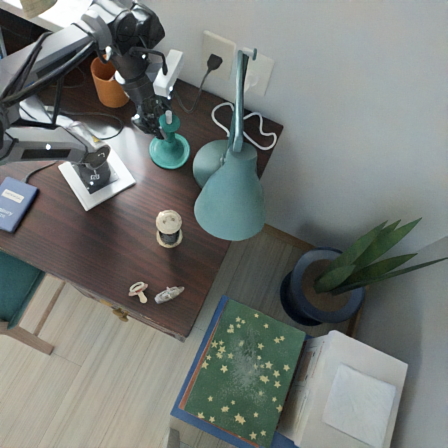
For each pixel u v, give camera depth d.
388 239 1.077
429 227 1.209
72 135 0.743
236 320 1.085
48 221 0.869
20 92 0.509
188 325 0.827
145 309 0.828
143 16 0.675
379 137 0.968
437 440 0.863
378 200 1.197
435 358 0.997
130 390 1.443
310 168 1.200
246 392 1.022
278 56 0.881
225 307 1.104
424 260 1.276
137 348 1.498
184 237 0.896
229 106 1.042
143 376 1.466
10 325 1.039
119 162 0.931
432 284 1.165
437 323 1.055
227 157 0.604
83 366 1.452
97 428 1.387
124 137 0.968
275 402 1.022
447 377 0.922
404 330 1.206
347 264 1.098
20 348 1.447
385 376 0.992
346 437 0.929
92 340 1.488
